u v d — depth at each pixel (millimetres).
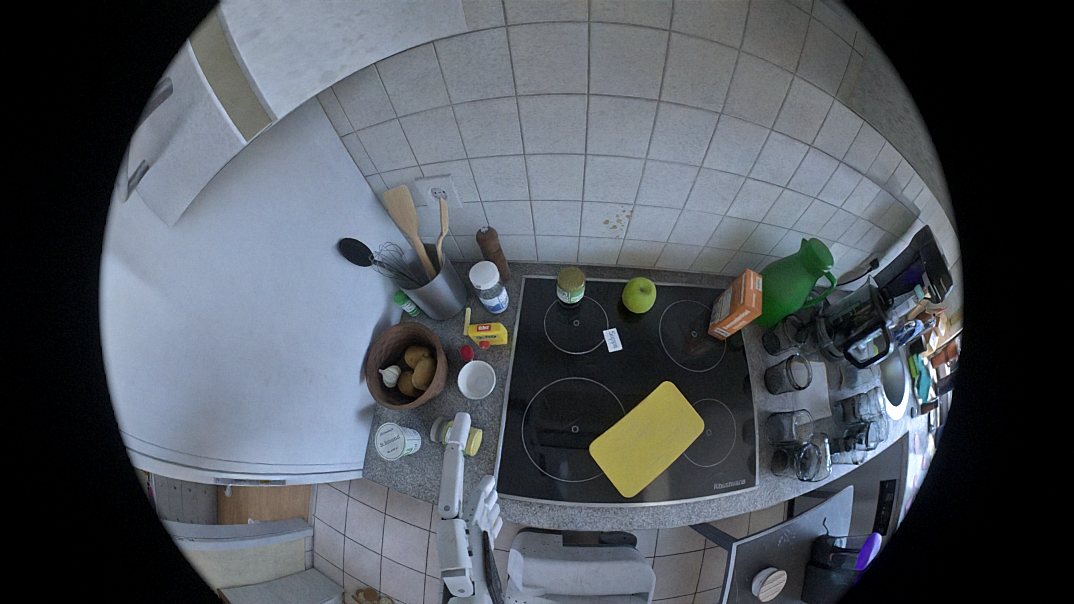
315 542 828
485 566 105
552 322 559
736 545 312
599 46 214
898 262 243
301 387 309
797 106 181
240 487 928
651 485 370
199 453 105
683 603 581
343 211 392
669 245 526
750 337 485
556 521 362
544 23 196
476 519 158
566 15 183
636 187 408
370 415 482
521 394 488
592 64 237
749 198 361
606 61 230
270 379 250
